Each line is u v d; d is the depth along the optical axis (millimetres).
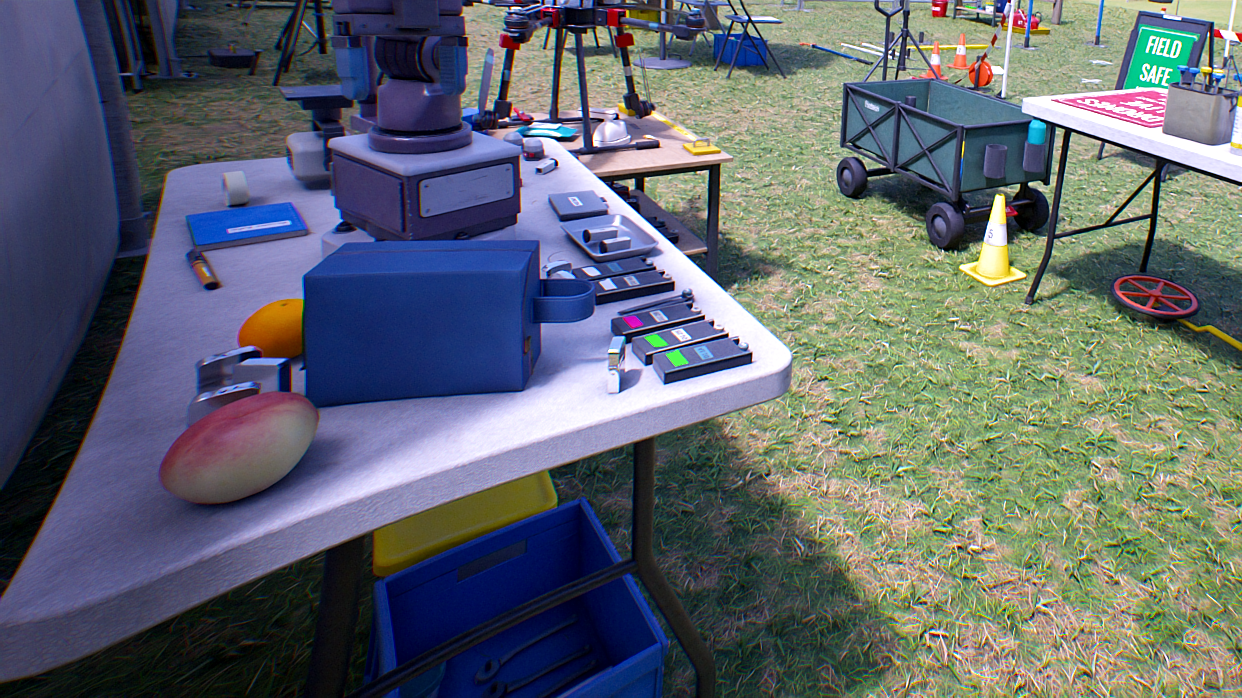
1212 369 2722
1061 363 2675
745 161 4517
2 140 1890
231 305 1165
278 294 1194
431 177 1225
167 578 774
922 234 3590
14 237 1906
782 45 8422
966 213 3496
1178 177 4843
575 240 1383
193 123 4457
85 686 1610
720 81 6519
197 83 5224
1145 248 3416
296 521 807
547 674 1502
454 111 1290
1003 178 3568
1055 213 2985
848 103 4044
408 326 944
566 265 1214
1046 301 3111
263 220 1405
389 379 956
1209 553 1906
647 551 1201
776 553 1795
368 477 849
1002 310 3007
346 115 4744
